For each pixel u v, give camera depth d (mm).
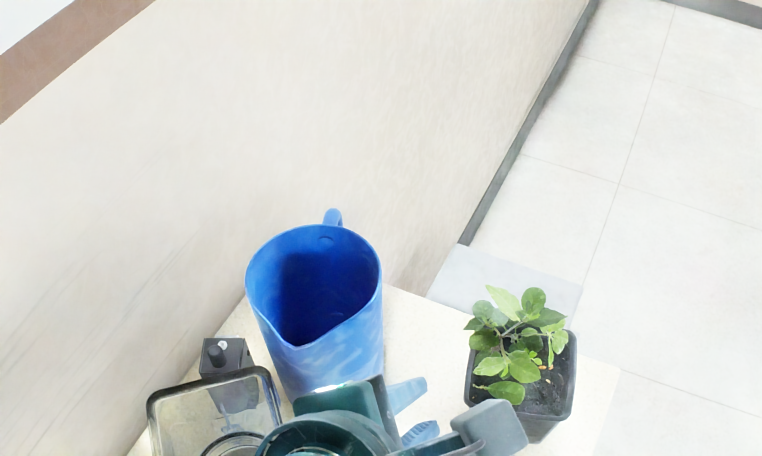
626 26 2447
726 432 1364
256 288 564
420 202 1243
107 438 583
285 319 637
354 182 930
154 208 552
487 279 1216
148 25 471
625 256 1705
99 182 480
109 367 558
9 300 429
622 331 1554
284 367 560
